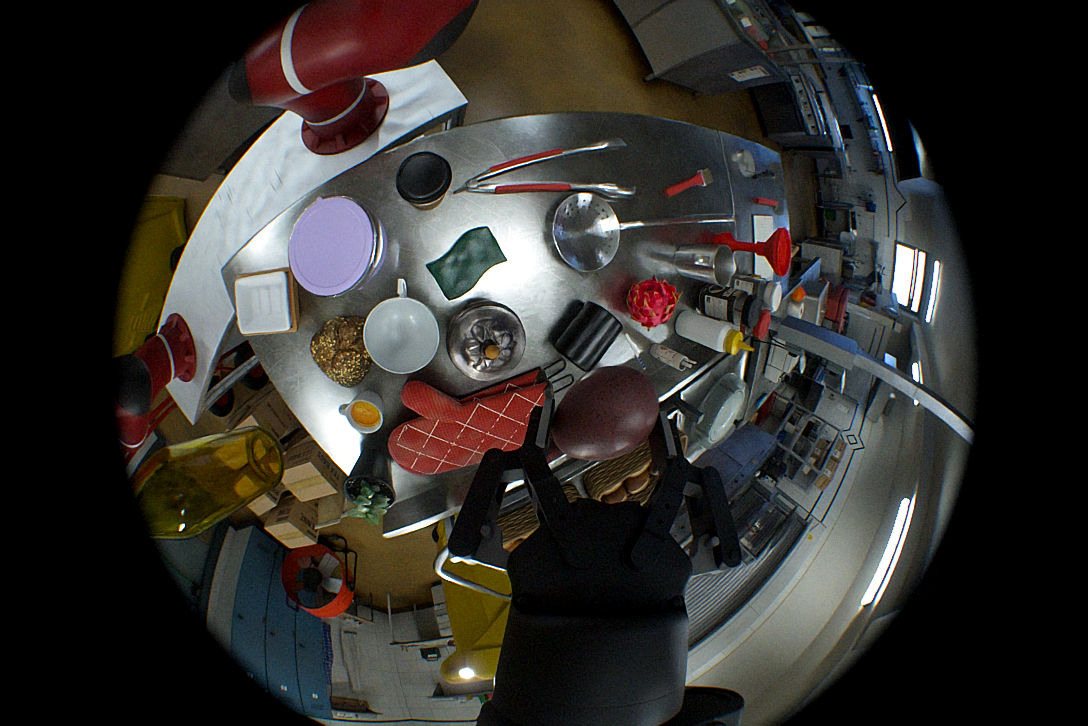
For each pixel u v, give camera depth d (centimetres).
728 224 54.8
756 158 50.6
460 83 72.1
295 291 24.6
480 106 82.4
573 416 14.4
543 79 83.6
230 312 27.7
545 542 9.0
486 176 30.1
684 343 63.1
